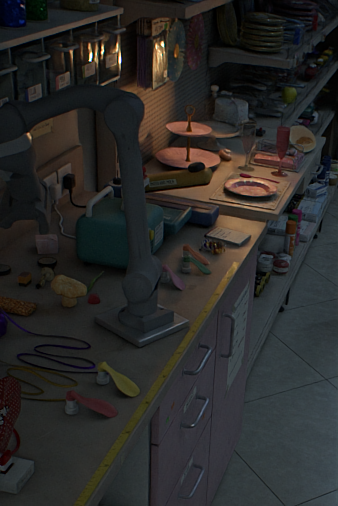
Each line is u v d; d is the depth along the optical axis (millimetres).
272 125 3427
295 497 2686
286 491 2707
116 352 1655
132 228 1624
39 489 1274
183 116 3114
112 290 1888
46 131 2153
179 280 1952
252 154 3034
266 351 3490
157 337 1714
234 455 2838
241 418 2737
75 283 1772
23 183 1611
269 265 3782
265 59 3256
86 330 1715
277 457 2860
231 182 2669
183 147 2999
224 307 2103
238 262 2115
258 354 3459
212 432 2269
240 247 2202
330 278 4226
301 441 2960
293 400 3187
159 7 2266
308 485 2748
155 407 1538
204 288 1959
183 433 1912
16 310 1729
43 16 1790
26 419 1424
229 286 2008
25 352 1611
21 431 1394
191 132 2760
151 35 2486
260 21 3214
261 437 2950
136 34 2476
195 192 2600
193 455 2074
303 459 2869
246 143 3148
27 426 1408
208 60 3295
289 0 3978
